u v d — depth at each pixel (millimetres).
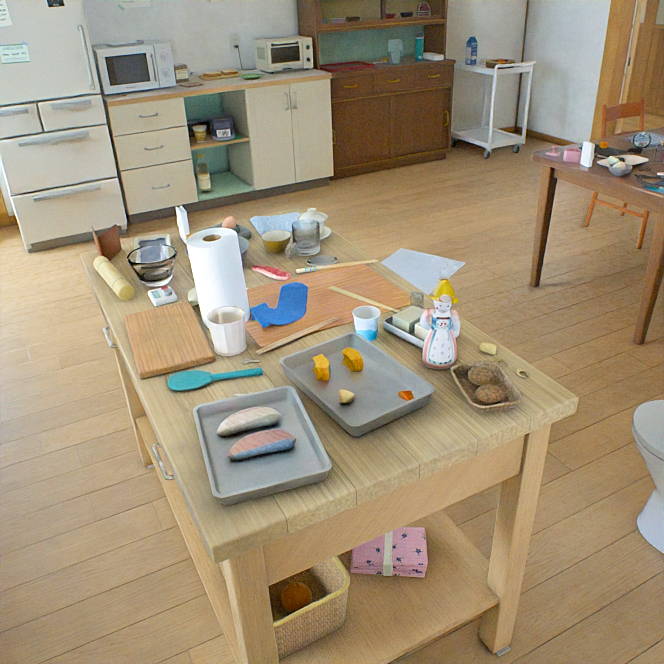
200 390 1350
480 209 4683
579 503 2167
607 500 2174
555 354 2975
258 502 1065
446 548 1739
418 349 1460
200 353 1440
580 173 2964
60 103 3896
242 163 5046
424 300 1664
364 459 1147
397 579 1658
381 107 5303
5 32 3596
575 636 1742
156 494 2277
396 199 4935
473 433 1198
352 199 4970
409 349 1461
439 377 1360
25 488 2322
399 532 1736
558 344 3049
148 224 4657
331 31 4939
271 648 1224
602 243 4075
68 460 2450
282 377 1381
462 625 1787
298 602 1541
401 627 1536
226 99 4983
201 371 1394
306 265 1879
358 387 1334
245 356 1459
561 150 3253
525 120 5768
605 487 2227
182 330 1533
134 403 2257
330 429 1224
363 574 1675
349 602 1603
